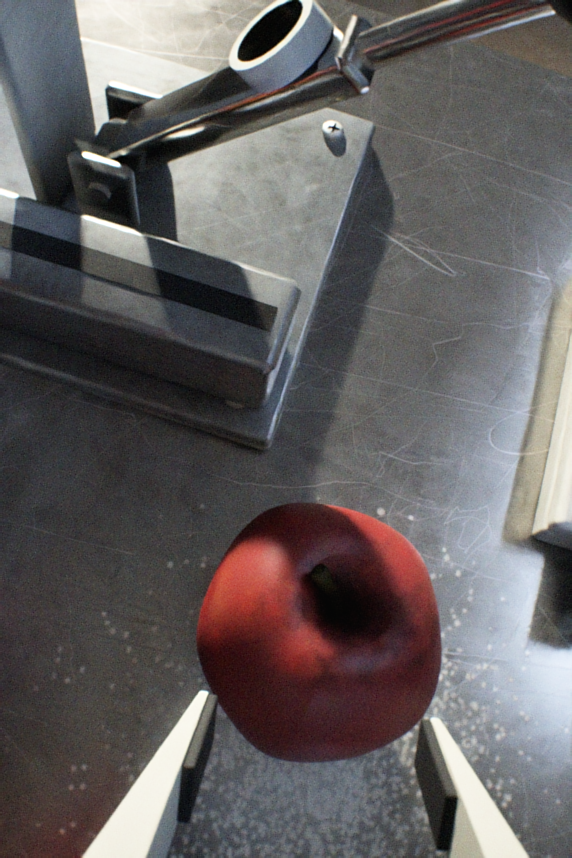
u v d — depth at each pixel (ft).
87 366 0.854
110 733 0.770
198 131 0.741
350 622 0.651
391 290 0.958
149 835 0.316
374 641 0.627
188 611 0.817
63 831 0.734
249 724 0.639
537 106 1.077
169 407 0.850
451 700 0.814
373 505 0.872
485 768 0.795
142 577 0.823
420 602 0.656
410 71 1.072
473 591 0.853
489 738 0.805
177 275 0.767
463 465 0.897
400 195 1.003
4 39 0.645
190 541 0.840
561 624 0.850
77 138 0.898
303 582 0.640
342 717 0.610
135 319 0.749
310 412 0.898
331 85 0.635
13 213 0.772
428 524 0.871
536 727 0.813
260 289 0.772
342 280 0.955
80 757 0.760
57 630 0.797
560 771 0.800
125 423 0.873
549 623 0.850
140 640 0.802
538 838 0.776
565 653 0.841
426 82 1.068
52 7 0.707
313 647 0.614
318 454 0.884
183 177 0.941
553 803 0.789
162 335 0.752
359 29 0.627
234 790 0.765
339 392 0.909
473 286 0.971
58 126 0.830
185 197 0.932
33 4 0.668
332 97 0.647
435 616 0.668
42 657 0.786
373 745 0.647
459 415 0.915
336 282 0.953
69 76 0.809
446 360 0.936
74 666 0.787
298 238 0.930
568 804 0.789
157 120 0.775
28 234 0.765
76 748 0.762
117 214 0.879
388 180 1.008
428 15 0.574
